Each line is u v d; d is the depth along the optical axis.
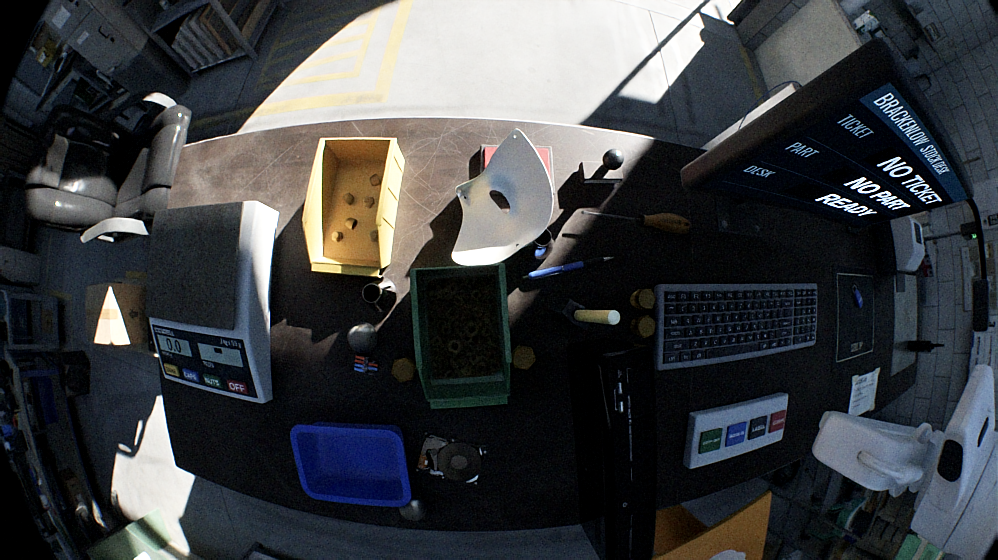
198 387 0.359
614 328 0.496
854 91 0.128
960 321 0.942
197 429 0.382
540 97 1.489
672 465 0.488
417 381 0.452
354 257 0.453
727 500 1.428
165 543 0.811
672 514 0.703
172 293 0.321
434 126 0.490
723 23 1.777
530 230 0.424
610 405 0.352
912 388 1.392
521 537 1.281
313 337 0.437
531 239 0.413
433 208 0.478
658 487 0.481
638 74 1.585
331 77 1.368
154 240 0.320
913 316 0.664
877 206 0.304
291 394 0.423
